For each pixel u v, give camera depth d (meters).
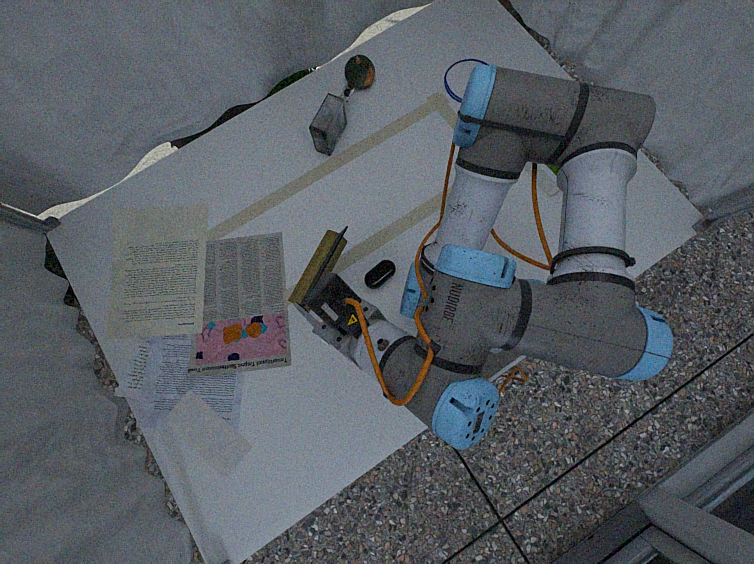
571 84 0.272
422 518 1.182
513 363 0.598
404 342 0.289
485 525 1.173
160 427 0.589
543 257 0.636
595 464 1.204
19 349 0.490
